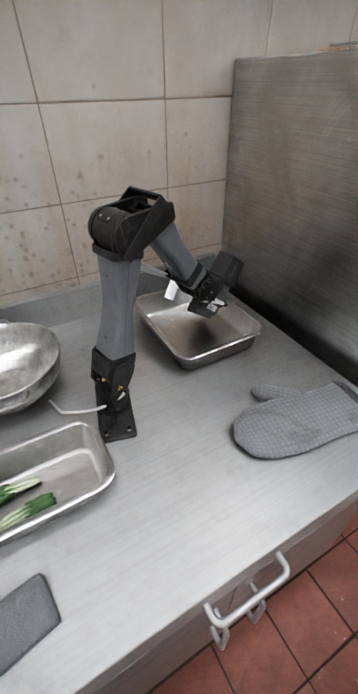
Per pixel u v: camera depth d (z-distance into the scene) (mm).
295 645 1028
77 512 555
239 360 850
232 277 776
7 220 784
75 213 852
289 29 858
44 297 905
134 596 465
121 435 662
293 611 1092
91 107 741
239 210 997
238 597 734
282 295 956
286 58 706
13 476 599
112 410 695
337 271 767
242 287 1113
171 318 996
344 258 740
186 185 962
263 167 858
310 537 758
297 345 896
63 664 413
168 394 761
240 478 601
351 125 634
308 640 1038
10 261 839
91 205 860
